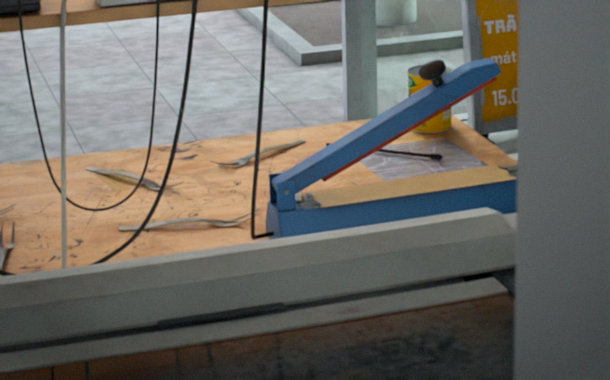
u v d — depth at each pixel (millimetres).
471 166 2441
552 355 492
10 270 2061
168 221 2212
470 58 3540
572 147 465
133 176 2400
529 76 490
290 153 2525
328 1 7209
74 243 2155
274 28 6577
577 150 462
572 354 477
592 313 461
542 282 495
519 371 519
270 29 6583
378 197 2128
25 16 1891
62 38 1882
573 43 458
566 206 473
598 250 454
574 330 474
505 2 3562
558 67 469
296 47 6263
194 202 2310
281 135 2618
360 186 2173
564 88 467
